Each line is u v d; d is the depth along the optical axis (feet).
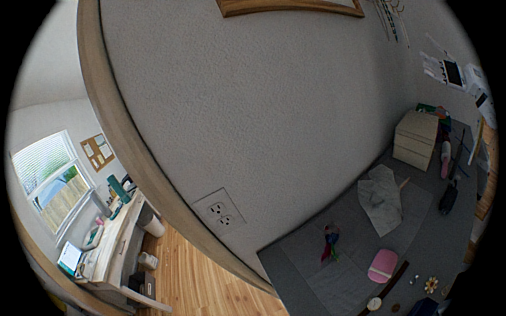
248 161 0.879
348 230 0.994
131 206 3.732
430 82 1.303
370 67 1.012
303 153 1.008
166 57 0.546
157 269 3.886
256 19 0.611
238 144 0.823
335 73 0.893
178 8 0.459
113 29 0.358
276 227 1.180
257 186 0.962
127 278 3.119
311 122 0.949
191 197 0.826
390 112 1.379
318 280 0.761
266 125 0.844
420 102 1.786
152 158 0.656
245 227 1.054
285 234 1.268
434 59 0.404
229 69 0.674
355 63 0.932
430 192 0.722
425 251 0.415
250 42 0.654
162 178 0.688
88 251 1.999
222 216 0.919
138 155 0.603
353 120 1.109
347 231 0.991
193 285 3.202
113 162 6.076
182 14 0.482
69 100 3.112
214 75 0.660
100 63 0.377
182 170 0.758
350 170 1.320
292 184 1.068
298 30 0.703
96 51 0.338
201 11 0.508
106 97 0.454
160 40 0.501
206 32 0.565
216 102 0.709
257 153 0.883
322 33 0.755
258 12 0.597
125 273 3.210
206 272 3.568
